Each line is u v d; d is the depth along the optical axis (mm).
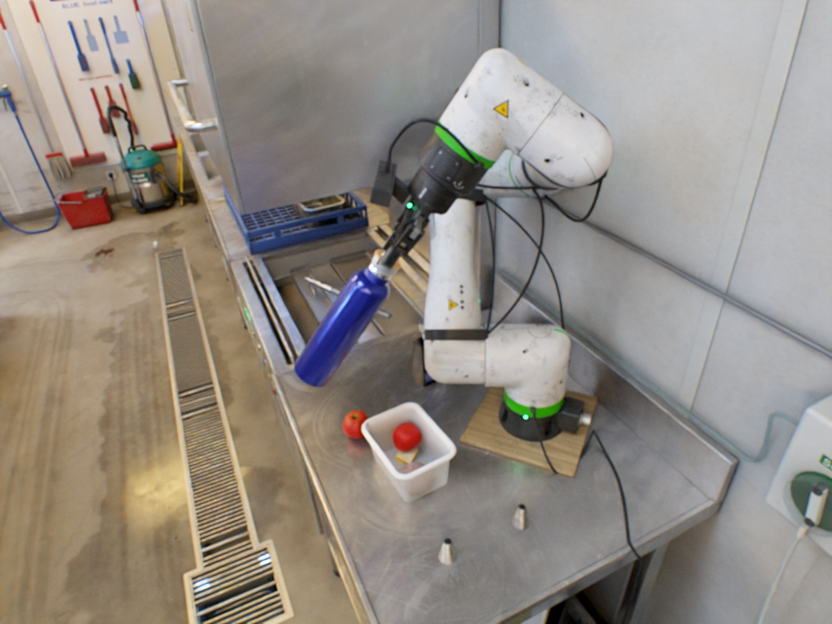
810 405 840
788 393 870
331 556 1849
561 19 1105
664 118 945
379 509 1096
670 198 983
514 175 1062
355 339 970
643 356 1165
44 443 2561
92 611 1852
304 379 1003
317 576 1930
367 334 1784
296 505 2195
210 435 2563
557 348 1109
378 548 1022
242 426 2595
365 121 1249
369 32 1158
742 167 835
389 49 1193
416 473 1042
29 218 4969
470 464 1181
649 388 1175
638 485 1108
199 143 3856
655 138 975
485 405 1318
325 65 1152
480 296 1690
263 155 1188
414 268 2027
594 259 1225
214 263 4073
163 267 4071
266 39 1080
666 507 1059
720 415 1013
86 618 1831
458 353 1128
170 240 4479
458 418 1302
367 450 1232
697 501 1066
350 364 1500
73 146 4846
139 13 4559
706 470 1054
